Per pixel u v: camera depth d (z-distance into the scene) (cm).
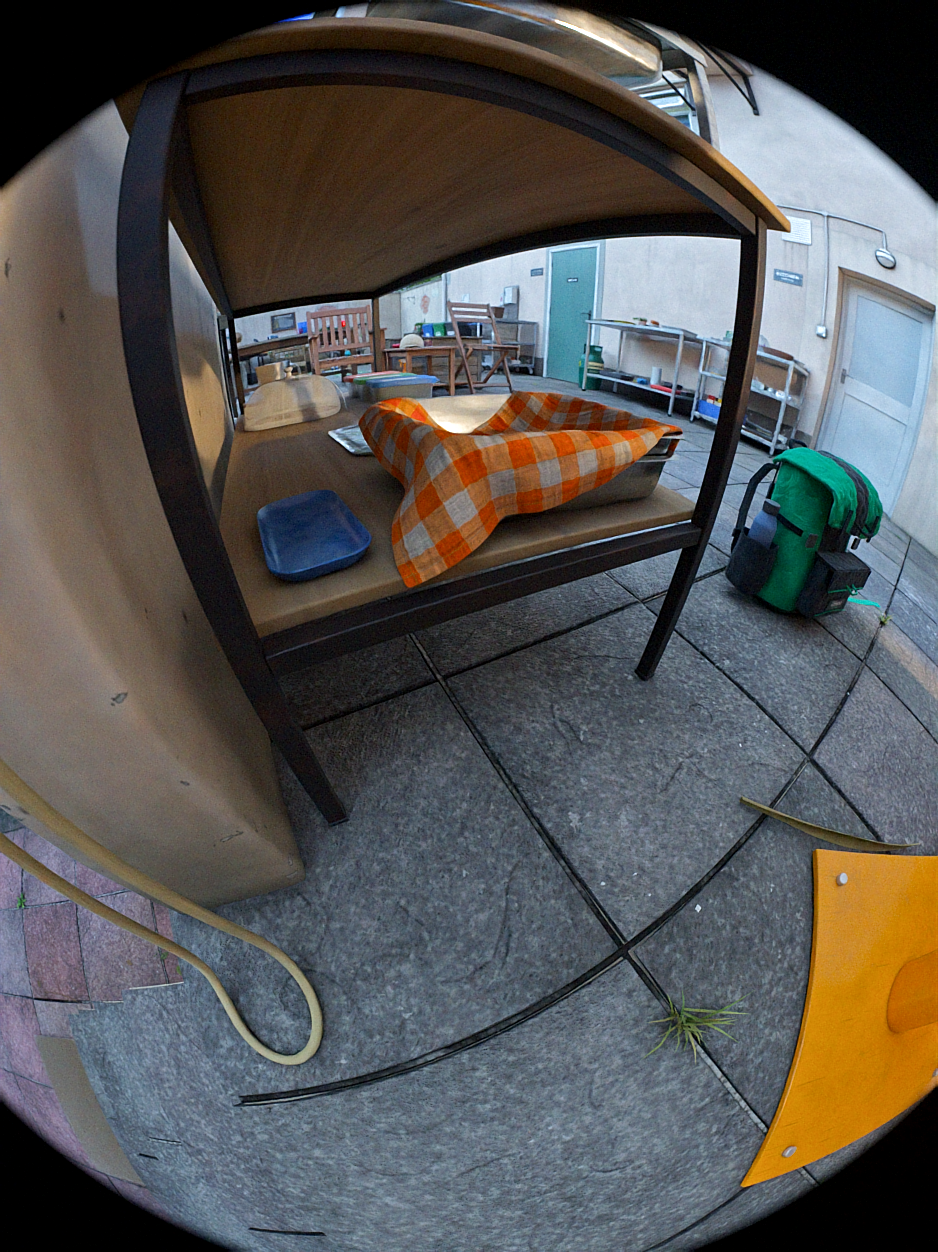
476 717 57.6
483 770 51.2
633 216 27.2
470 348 264.4
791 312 173.4
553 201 27.8
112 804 19.4
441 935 35.4
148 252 7.5
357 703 59.2
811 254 115.8
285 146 11.2
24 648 11.2
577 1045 25.1
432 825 45.3
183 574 33.3
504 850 42.9
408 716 57.6
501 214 34.6
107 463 17.6
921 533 154.0
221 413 90.0
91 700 15.0
